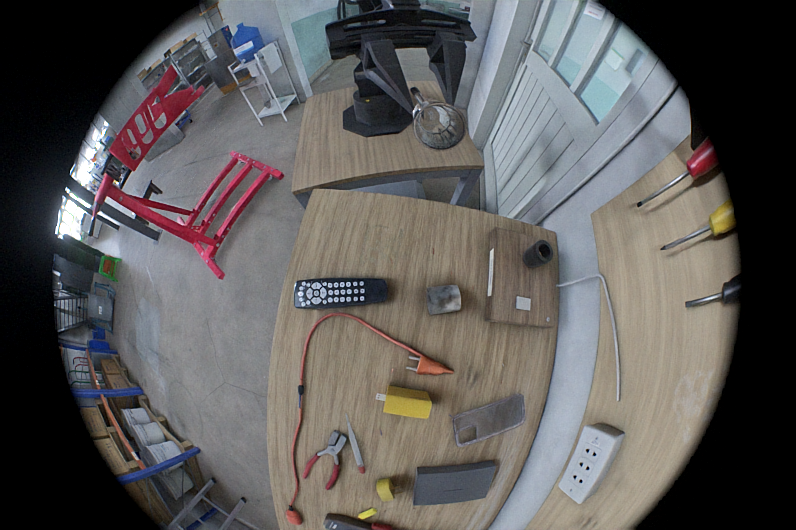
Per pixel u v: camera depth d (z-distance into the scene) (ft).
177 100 0.911
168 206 2.896
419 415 0.924
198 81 5.490
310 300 1.171
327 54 5.388
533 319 1.114
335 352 1.181
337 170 1.463
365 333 1.205
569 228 1.192
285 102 4.694
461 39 0.365
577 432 0.694
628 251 0.608
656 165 0.315
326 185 1.470
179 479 1.686
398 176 1.537
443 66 0.455
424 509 0.917
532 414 1.072
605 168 0.745
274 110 4.618
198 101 6.858
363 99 1.323
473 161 1.483
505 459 1.003
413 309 1.232
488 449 1.031
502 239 1.217
